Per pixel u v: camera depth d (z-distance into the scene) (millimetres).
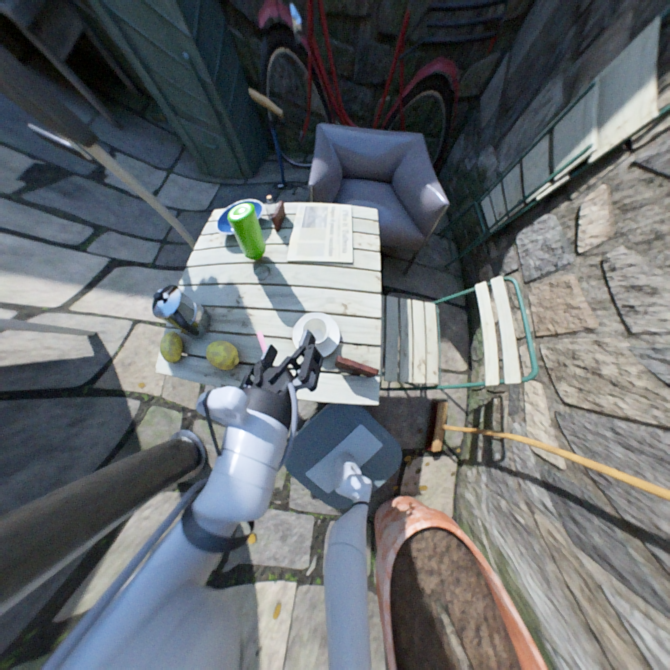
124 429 1024
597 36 949
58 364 1113
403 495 1038
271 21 1422
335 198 1033
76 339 1158
